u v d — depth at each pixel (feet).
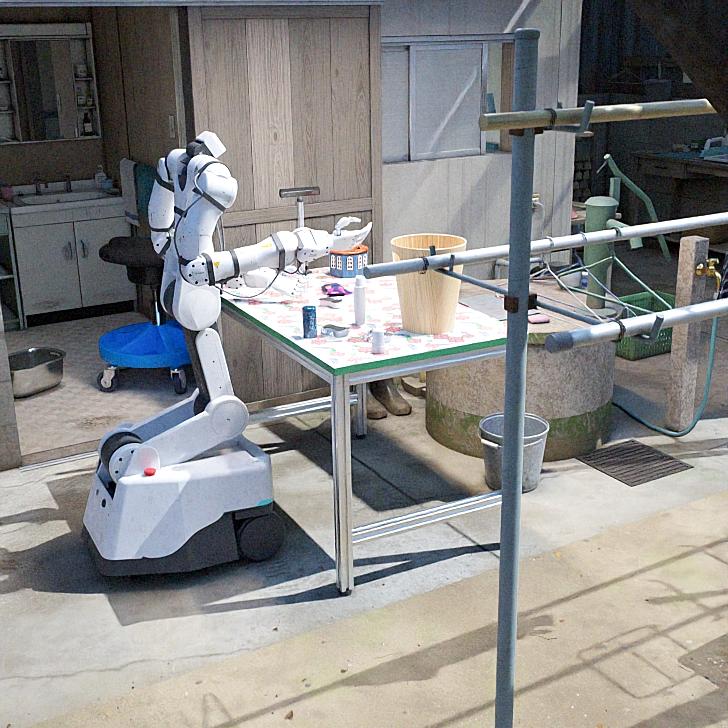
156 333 17.494
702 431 15.277
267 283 12.375
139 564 11.127
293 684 9.560
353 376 10.318
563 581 11.246
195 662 9.916
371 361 10.295
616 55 28.870
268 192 15.096
